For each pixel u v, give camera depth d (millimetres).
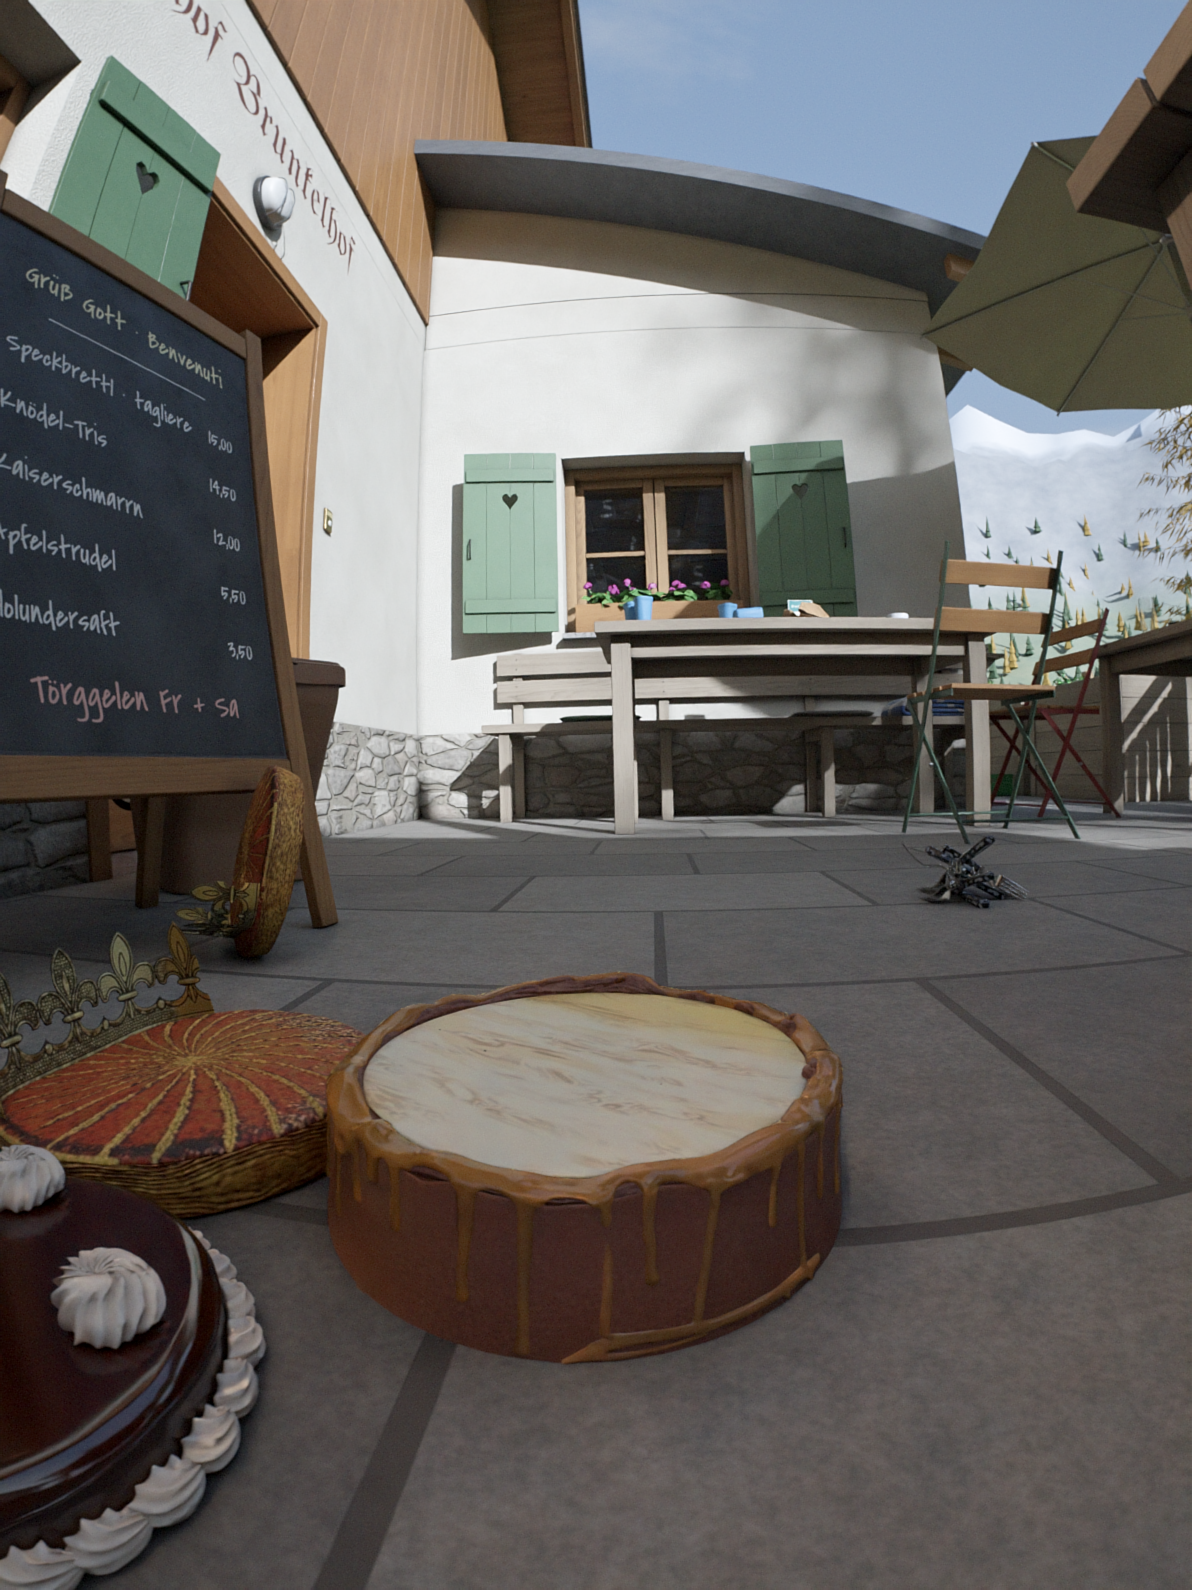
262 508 995
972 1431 157
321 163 2220
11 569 587
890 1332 211
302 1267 258
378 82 2573
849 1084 435
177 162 1240
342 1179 267
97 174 1049
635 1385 198
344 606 2816
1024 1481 132
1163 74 274
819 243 3314
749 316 3534
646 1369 206
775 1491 149
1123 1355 169
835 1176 276
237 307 2163
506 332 3671
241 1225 284
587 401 3638
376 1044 352
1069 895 1011
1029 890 1082
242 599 935
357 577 2942
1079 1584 93
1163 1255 214
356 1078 299
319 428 2499
